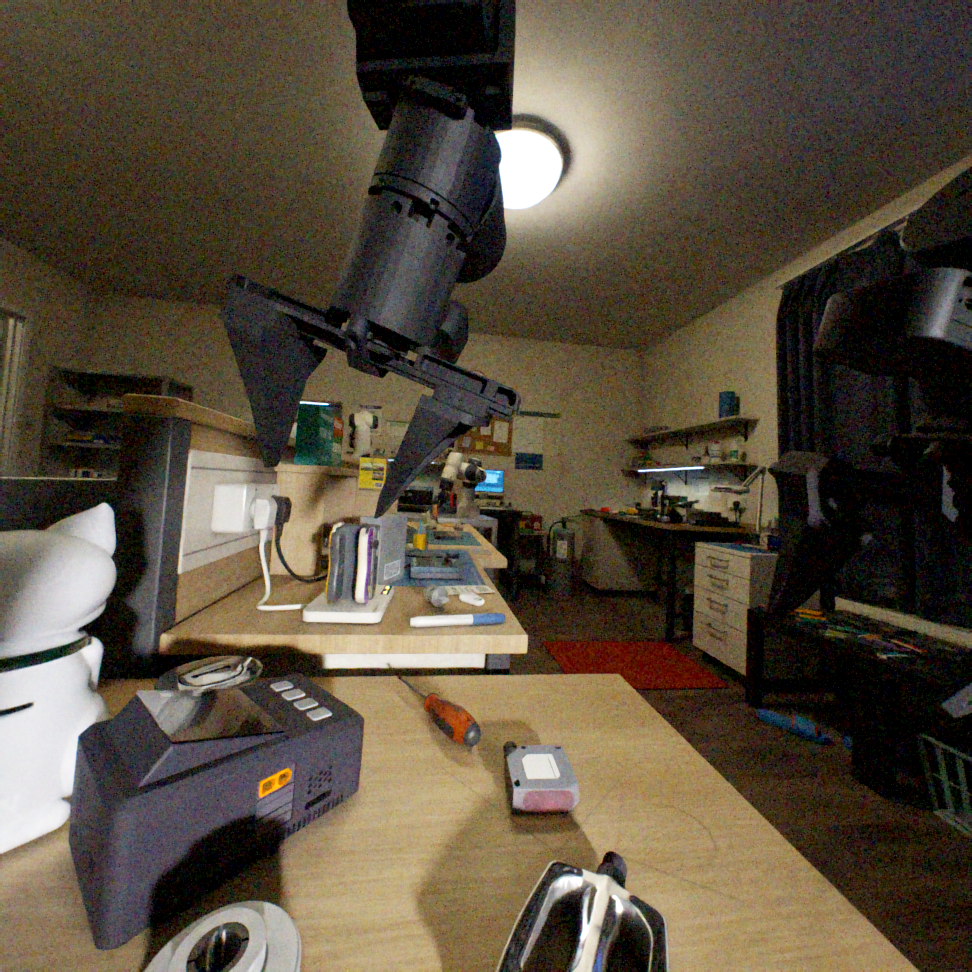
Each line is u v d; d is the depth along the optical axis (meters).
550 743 0.379
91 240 2.898
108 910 0.192
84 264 3.253
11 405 3.068
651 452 4.233
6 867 0.236
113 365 3.756
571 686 0.491
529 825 0.285
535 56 1.500
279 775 0.252
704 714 1.851
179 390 3.827
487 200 0.241
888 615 1.881
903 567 1.877
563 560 3.685
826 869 1.098
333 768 0.281
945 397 0.183
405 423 4.114
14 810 0.245
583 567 4.197
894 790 1.383
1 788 0.240
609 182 2.089
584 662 2.327
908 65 1.460
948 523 0.182
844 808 1.323
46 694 0.264
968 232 0.164
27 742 0.251
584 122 1.757
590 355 4.431
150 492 0.484
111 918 0.192
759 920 0.229
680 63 1.496
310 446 0.829
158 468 0.486
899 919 0.975
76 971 0.189
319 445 0.843
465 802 0.303
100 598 0.297
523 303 3.512
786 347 2.544
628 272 2.928
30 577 0.261
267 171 2.143
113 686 0.435
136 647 0.475
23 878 0.230
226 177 2.204
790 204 2.173
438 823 0.283
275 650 0.496
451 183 0.192
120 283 3.556
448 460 2.346
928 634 1.730
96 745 0.235
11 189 2.399
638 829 0.287
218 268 3.198
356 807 0.293
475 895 0.234
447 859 0.256
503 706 0.438
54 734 0.263
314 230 2.635
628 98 1.639
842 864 1.116
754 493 2.877
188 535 0.534
